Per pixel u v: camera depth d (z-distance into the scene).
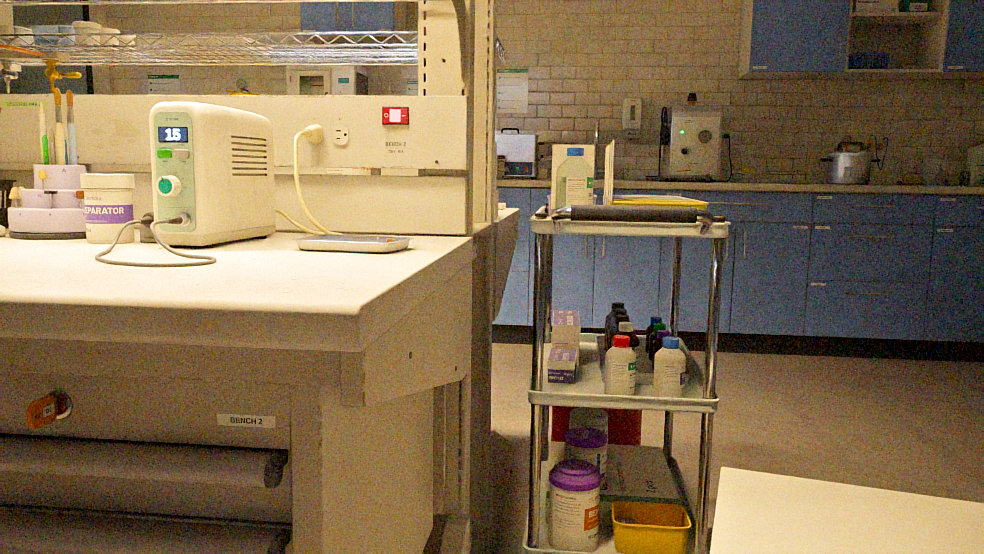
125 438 0.684
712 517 2.070
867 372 3.651
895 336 3.846
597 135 4.161
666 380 1.480
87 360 0.664
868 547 0.888
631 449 1.952
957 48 3.881
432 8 1.233
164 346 0.654
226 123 1.039
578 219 1.314
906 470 2.426
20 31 1.869
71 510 0.718
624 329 1.615
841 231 3.805
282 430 0.665
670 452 1.981
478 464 1.705
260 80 4.641
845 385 3.415
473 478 1.711
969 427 2.858
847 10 3.915
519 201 3.968
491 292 1.674
